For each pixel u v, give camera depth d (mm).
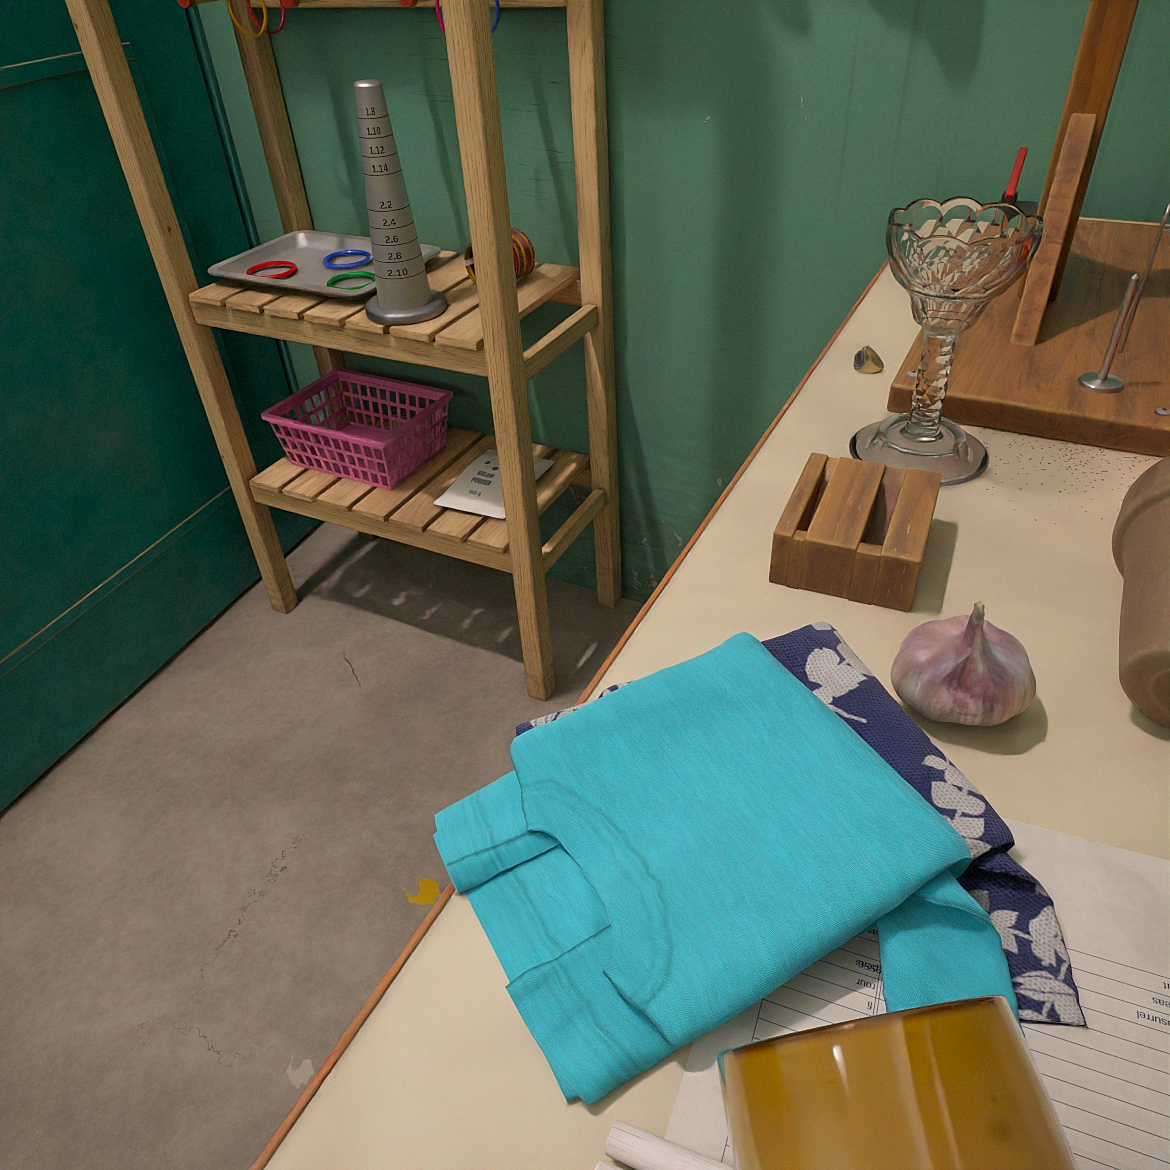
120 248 1347
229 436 1470
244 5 1301
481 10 904
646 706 375
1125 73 925
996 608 465
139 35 1308
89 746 1455
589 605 1682
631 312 1342
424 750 1415
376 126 1068
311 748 1430
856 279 1166
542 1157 273
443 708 1486
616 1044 290
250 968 1138
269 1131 986
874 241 1129
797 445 608
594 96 1147
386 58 1288
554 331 1245
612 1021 296
